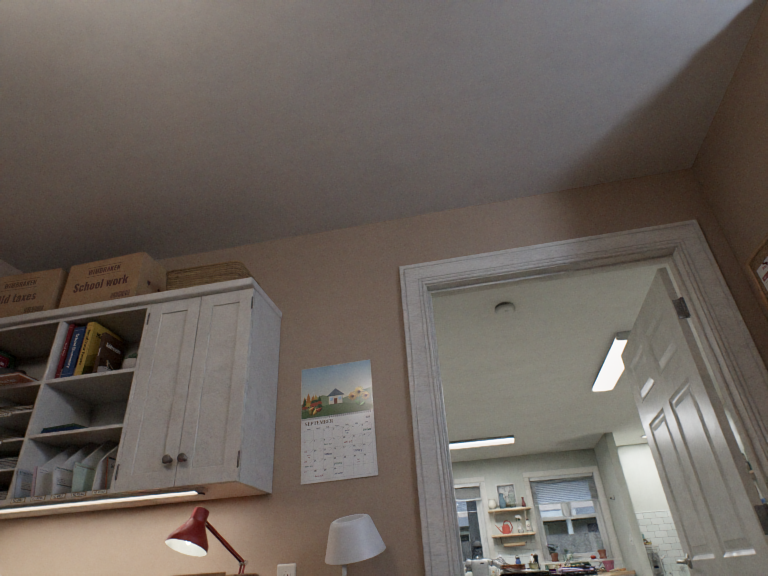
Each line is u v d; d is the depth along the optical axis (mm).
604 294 3243
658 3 1590
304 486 1912
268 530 1860
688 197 2185
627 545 6202
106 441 2016
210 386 1874
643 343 2568
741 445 5374
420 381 2006
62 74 1687
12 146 1938
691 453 2191
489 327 3574
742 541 1834
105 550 1947
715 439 1901
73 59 1643
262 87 1773
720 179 2030
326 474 1913
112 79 1713
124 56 1643
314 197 2286
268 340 2118
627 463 7078
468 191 2309
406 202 2351
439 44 1669
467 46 1681
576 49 1713
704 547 2226
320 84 1776
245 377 1855
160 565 1877
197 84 1748
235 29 1586
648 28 1661
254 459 1822
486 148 2084
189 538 1565
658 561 5761
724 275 1982
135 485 1735
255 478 1807
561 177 2263
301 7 1538
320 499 1877
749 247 1904
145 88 1751
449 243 2320
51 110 1807
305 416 2044
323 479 1906
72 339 2137
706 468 2042
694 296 1982
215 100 1809
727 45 1732
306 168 2126
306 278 2388
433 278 2230
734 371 1791
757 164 1778
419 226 2403
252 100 1818
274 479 1948
